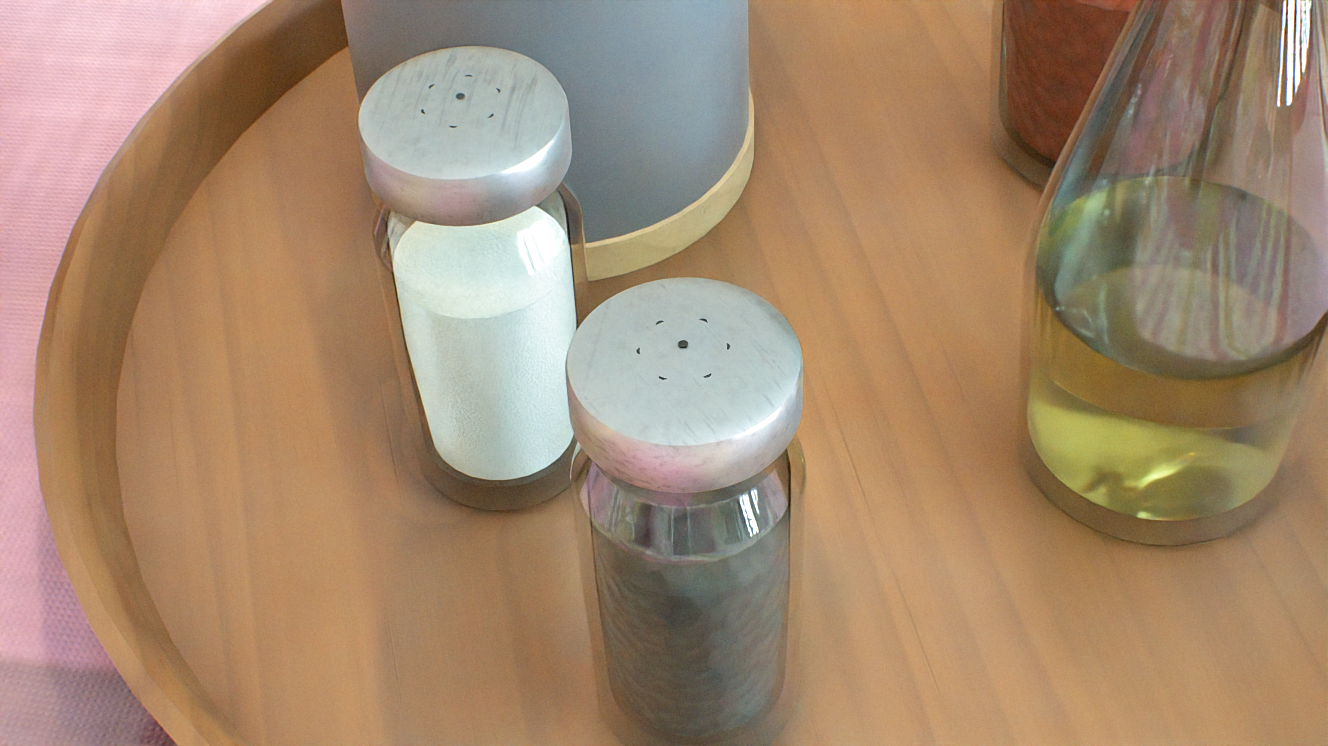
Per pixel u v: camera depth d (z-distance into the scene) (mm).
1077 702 434
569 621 451
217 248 532
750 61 575
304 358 505
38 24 616
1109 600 451
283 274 525
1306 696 433
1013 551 460
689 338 367
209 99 551
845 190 539
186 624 454
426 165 403
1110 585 453
